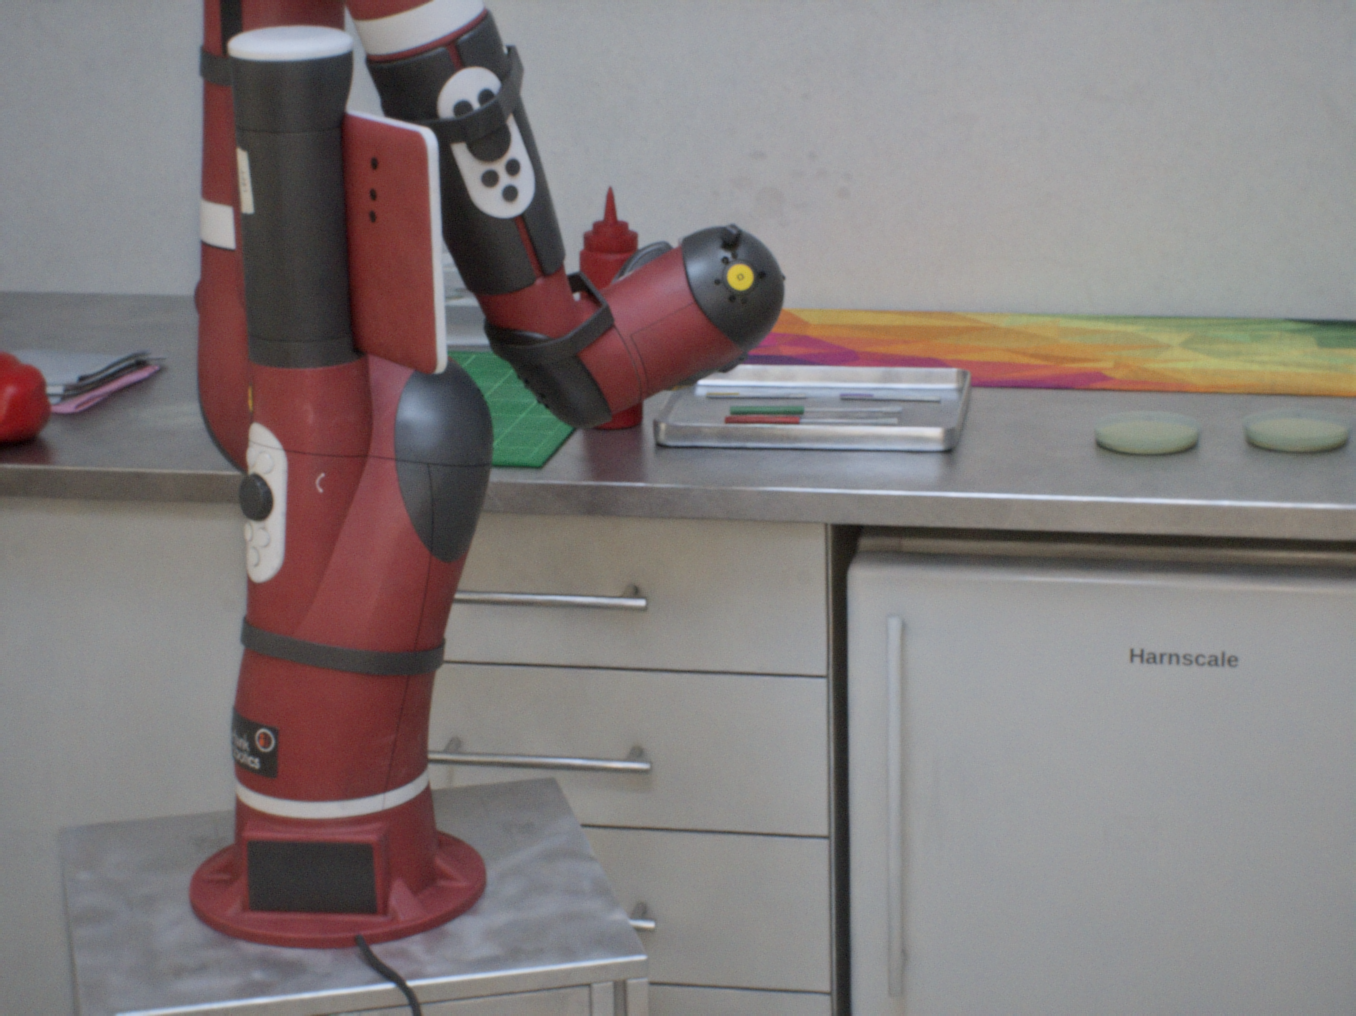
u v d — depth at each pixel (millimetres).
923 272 3377
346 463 2319
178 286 3525
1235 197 3300
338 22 2476
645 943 2999
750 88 3355
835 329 3313
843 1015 3058
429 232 2217
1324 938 2872
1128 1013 2924
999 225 3350
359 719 2340
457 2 2314
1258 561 2854
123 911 2416
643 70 3370
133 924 2394
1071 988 2927
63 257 3539
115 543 2980
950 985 2947
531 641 2936
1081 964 2919
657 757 2946
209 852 2515
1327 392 3050
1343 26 3234
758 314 2456
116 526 2975
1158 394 3063
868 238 3377
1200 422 2971
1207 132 3286
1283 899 2868
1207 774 2849
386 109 2356
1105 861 2888
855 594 2860
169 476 2909
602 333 2424
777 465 2875
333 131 2260
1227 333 3262
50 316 3445
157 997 2278
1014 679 2855
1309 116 3264
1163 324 3302
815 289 3402
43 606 3011
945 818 2903
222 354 2481
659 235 3415
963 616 2847
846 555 2981
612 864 2983
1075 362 3170
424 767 2405
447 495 2336
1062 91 3300
